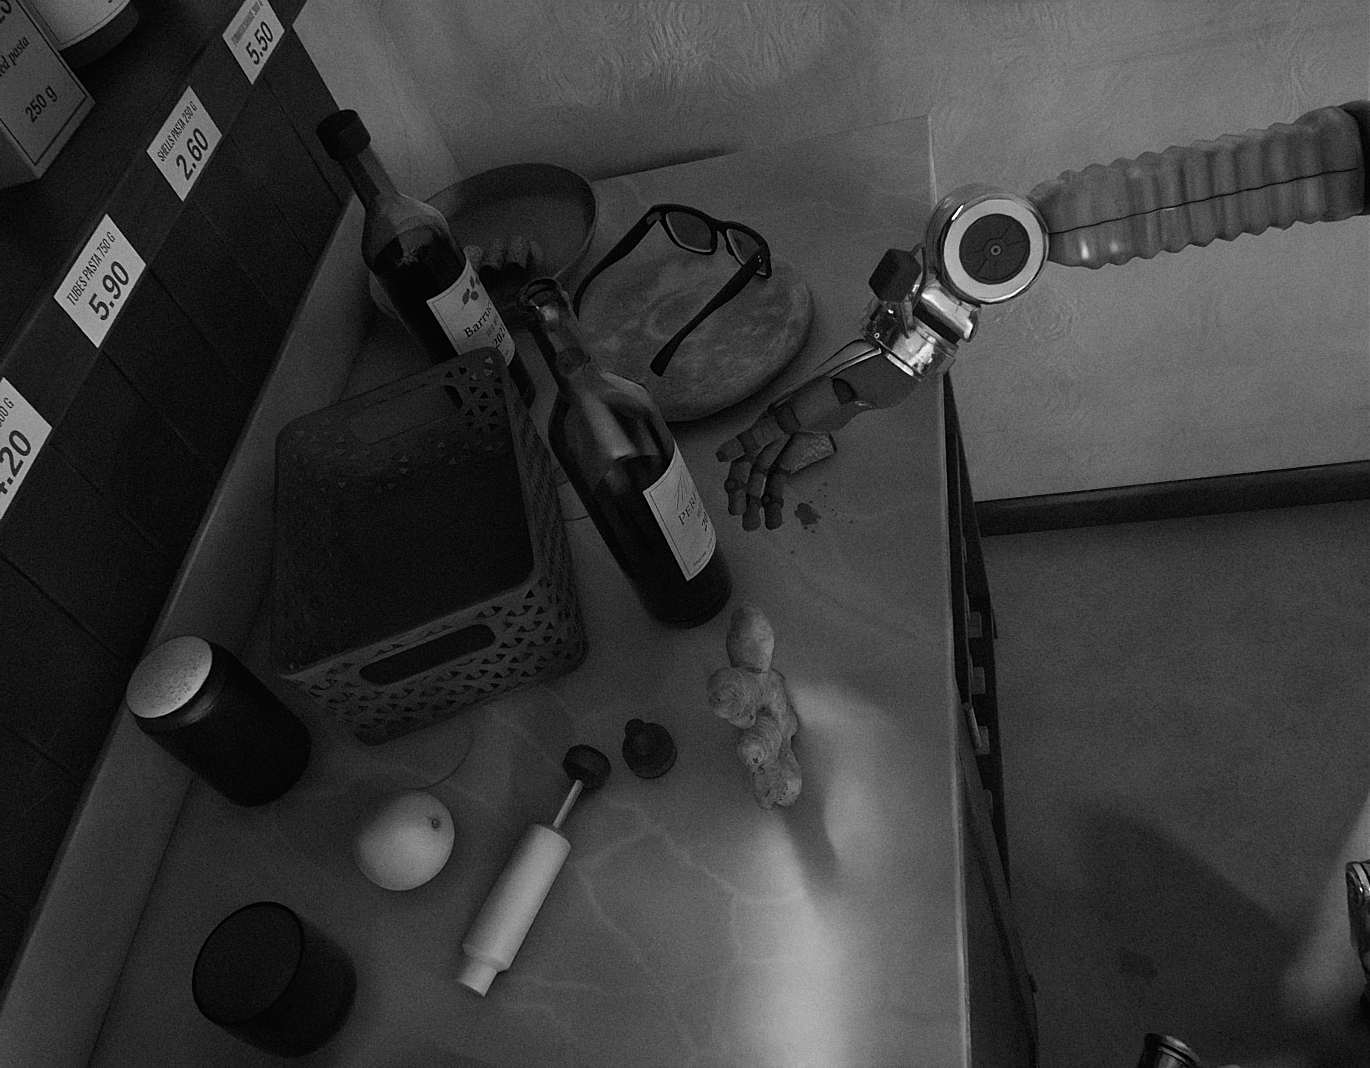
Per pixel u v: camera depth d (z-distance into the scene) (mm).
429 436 1042
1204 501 1891
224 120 628
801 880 750
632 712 864
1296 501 1870
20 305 504
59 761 827
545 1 1365
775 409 787
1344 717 1651
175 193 586
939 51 1367
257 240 1106
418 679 865
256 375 1084
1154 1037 1245
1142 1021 1488
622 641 907
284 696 971
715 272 1090
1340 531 1830
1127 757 1706
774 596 893
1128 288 1602
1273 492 1860
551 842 785
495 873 815
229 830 903
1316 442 1789
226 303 1054
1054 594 1905
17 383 482
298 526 964
